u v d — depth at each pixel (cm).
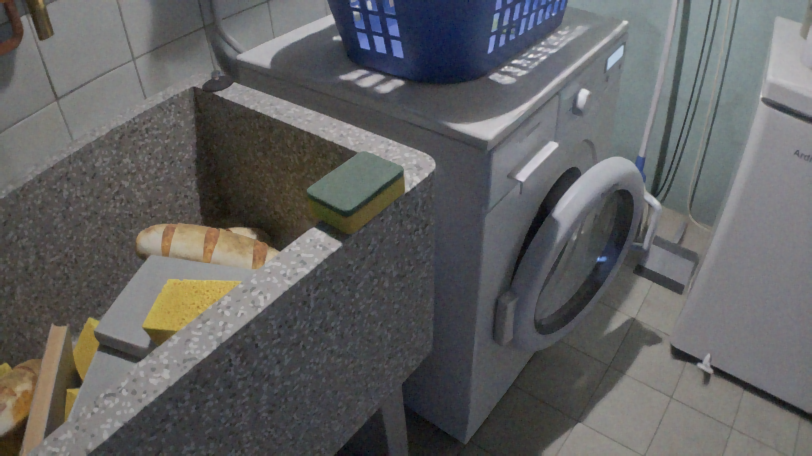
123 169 81.5
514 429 121.3
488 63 77.4
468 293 84.4
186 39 86.3
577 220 86.3
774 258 96.4
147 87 83.8
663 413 119.0
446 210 77.0
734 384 121.6
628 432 116.5
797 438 105.2
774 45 92.2
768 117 83.5
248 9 94.3
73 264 78.9
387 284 63.3
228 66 96.0
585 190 86.7
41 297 75.3
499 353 106.6
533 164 73.9
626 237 111.7
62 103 71.8
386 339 69.1
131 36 77.3
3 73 61.6
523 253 133.6
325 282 52.8
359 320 61.3
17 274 70.4
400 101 73.2
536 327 101.6
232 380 46.7
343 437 70.8
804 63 83.3
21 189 67.1
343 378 63.8
